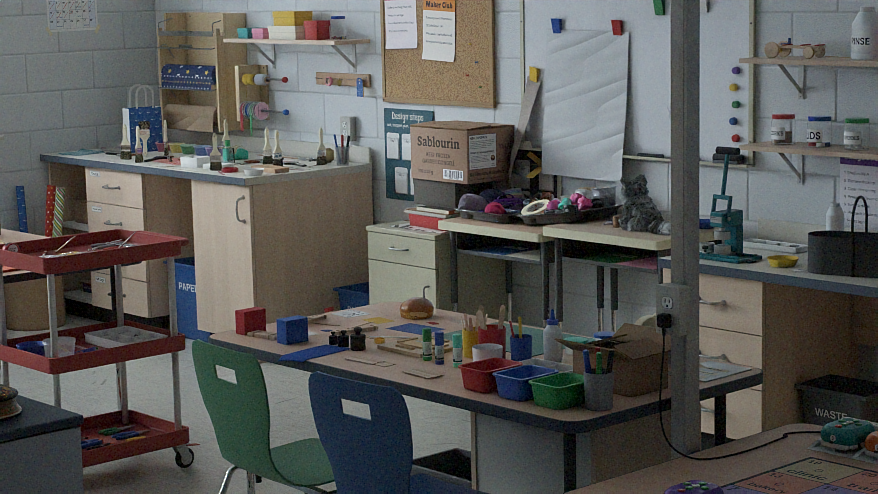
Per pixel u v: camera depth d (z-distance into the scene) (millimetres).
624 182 6877
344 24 8513
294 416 7138
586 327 7565
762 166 6776
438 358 4734
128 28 9582
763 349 6138
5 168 9166
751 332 6157
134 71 9634
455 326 5244
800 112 6617
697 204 4215
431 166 7717
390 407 4252
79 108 9426
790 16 6599
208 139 9397
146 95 9317
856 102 6431
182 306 8695
